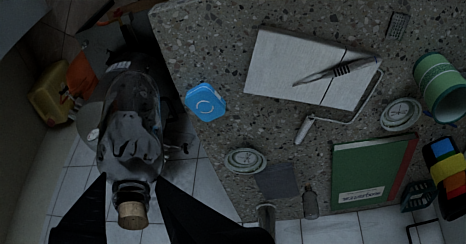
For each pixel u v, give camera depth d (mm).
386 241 820
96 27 884
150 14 371
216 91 495
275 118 555
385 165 671
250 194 776
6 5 693
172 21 385
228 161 627
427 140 644
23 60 1163
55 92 1226
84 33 892
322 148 636
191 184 1047
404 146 617
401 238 818
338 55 429
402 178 731
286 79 460
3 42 720
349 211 911
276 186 702
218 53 437
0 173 927
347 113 556
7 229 884
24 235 880
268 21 401
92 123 736
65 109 1317
